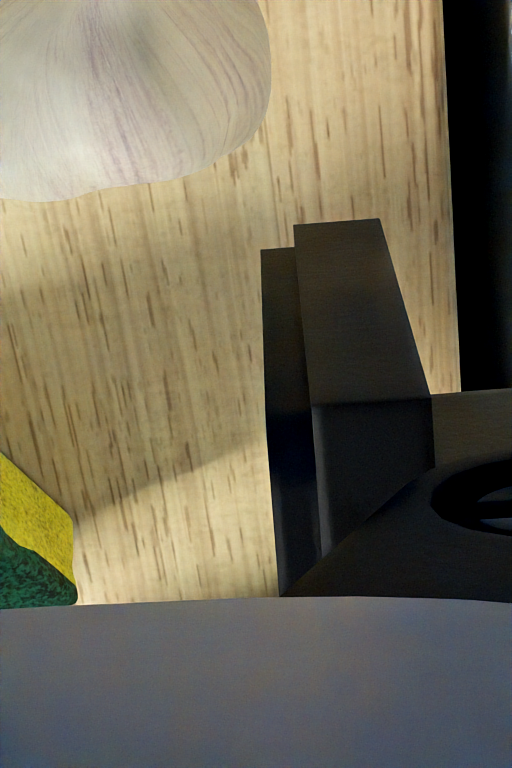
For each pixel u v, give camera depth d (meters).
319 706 0.051
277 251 0.125
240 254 0.414
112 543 0.466
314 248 0.119
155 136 0.324
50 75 0.318
